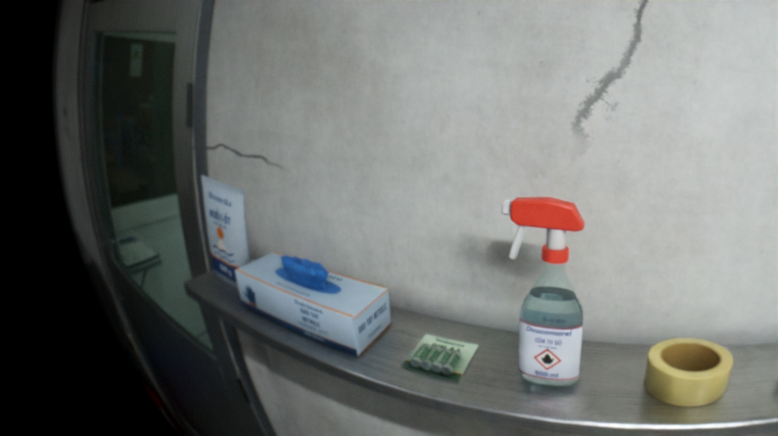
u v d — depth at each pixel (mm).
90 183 729
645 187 678
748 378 563
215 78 704
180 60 708
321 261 693
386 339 576
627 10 681
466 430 683
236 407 716
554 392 521
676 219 676
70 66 750
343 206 692
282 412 697
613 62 681
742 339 671
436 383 496
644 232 678
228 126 701
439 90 688
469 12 688
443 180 687
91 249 745
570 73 683
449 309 685
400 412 687
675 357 590
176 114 708
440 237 686
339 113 693
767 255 672
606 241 679
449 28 688
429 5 690
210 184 579
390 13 692
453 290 685
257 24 700
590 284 679
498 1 687
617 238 679
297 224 695
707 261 674
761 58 675
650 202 678
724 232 674
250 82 700
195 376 723
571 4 683
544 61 684
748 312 671
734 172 675
